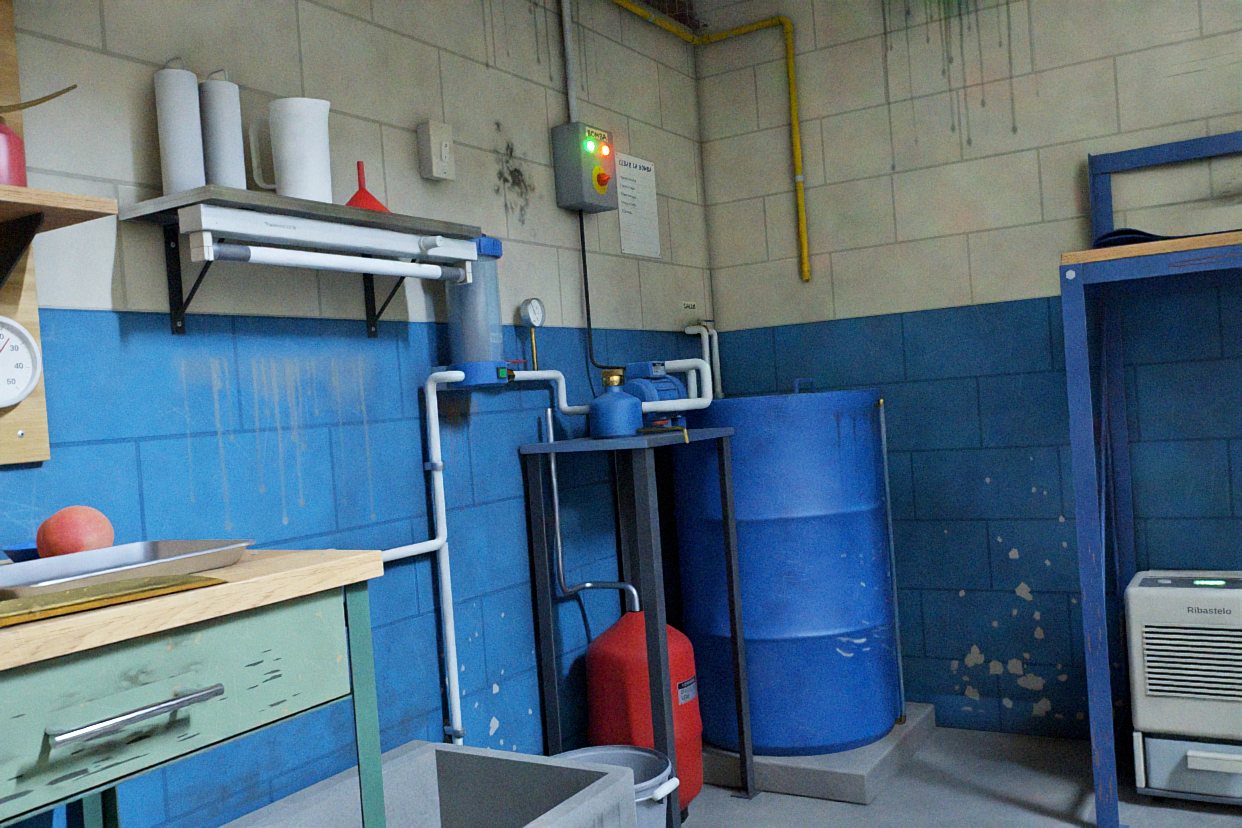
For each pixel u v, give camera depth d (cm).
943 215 304.0
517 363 253.2
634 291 301.3
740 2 332.3
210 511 178.8
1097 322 284.8
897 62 308.4
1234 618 233.3
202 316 179.5
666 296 317.0
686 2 336.9
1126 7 277.4
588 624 272.6
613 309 291.2
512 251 253.9
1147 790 244.0
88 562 125.5
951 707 310.0
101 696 98.3
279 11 197.3
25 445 151.2
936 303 306.2
